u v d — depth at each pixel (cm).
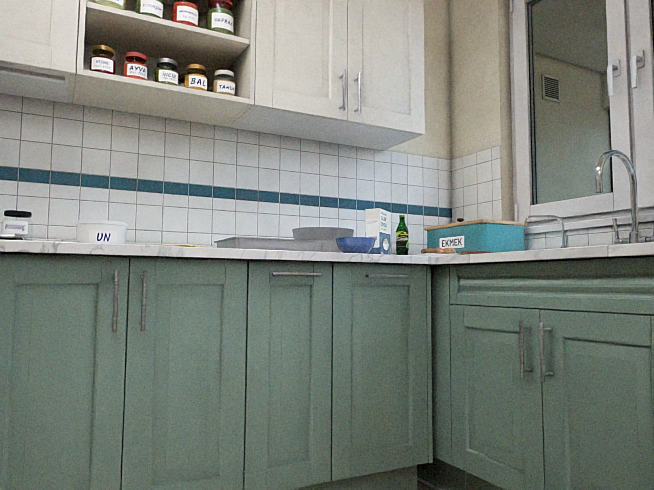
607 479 136.1
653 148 192.6
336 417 173.9
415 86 231.5
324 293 175.1
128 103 194.8
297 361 168.9
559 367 150.1
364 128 224.1
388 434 183.0
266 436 162.1
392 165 262.3
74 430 137.8
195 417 152.6
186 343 152.9
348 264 180.2
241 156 225.3
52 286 138.4
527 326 158.9
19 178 185.7
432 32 282.2
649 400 128.2
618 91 205.6
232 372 158.5
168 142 211.2
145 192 205.6
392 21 228.3
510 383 165.8
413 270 192.9
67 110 194.7
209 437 154.3
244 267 162.7
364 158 254.8
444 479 200.0
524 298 162.3
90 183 196.5
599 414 138.8
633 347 132.3
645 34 197.2
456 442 185.9
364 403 179.4
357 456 176.5
